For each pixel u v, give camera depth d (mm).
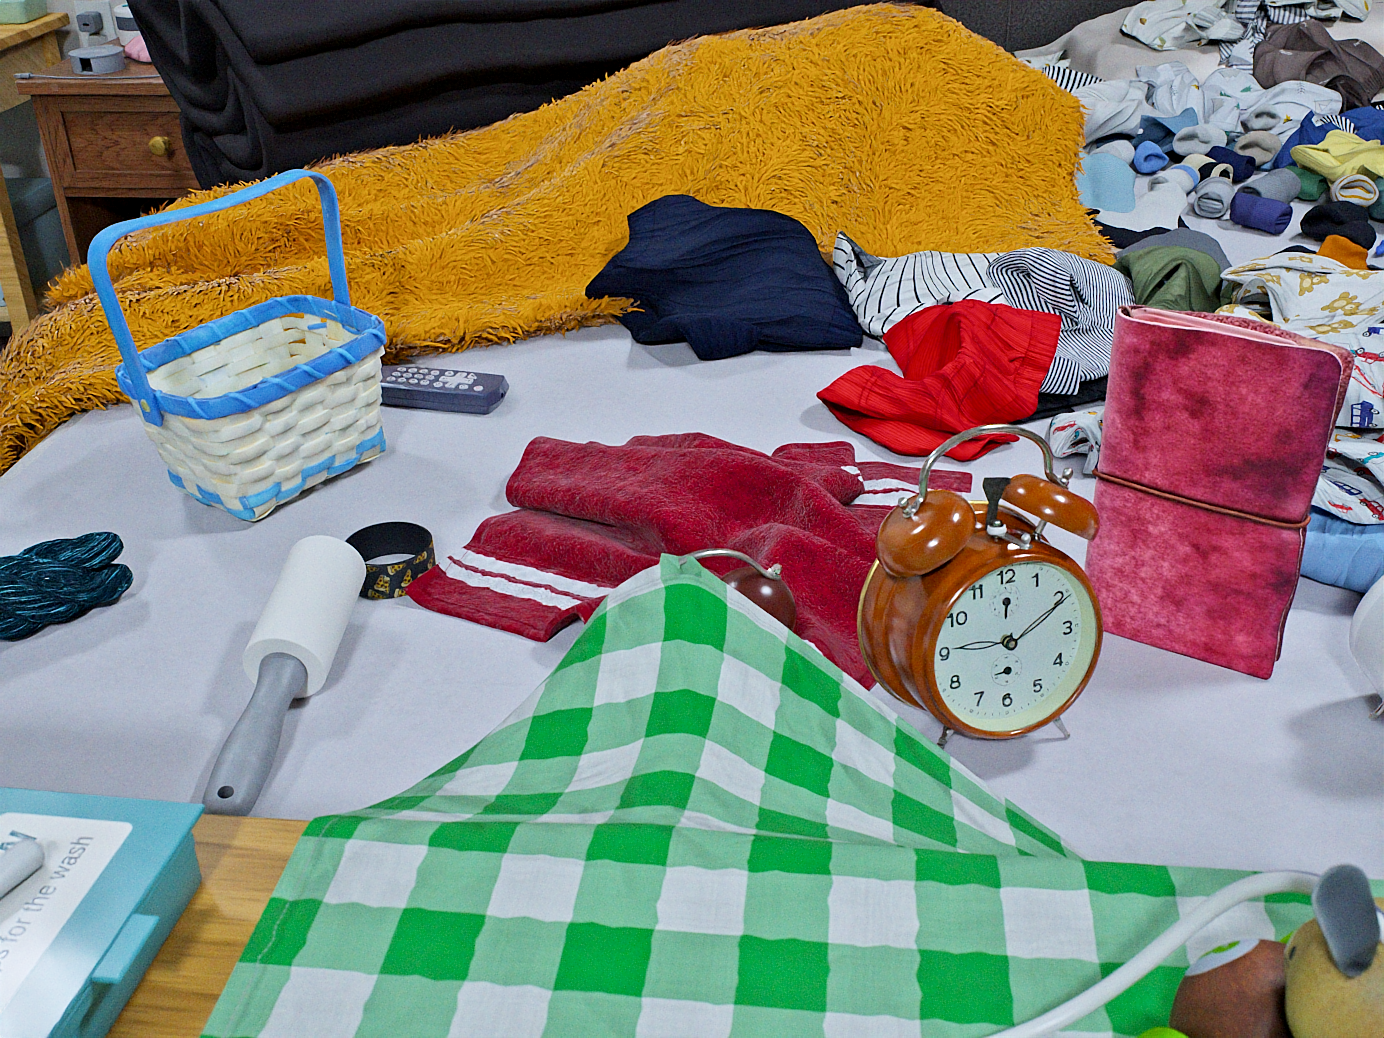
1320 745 838
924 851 537
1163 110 1967
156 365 1123
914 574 773
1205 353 828
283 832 556
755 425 1232
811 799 640
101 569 985
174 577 1031
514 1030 468
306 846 546
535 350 1389
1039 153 1623
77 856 498
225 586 1019
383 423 1251
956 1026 466
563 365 1354
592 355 1373
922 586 790
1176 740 845
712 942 500
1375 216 1656
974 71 1601
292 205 1470
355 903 520
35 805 522
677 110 1536
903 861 530
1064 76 2019
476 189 1586
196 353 1154
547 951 498
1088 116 1843
